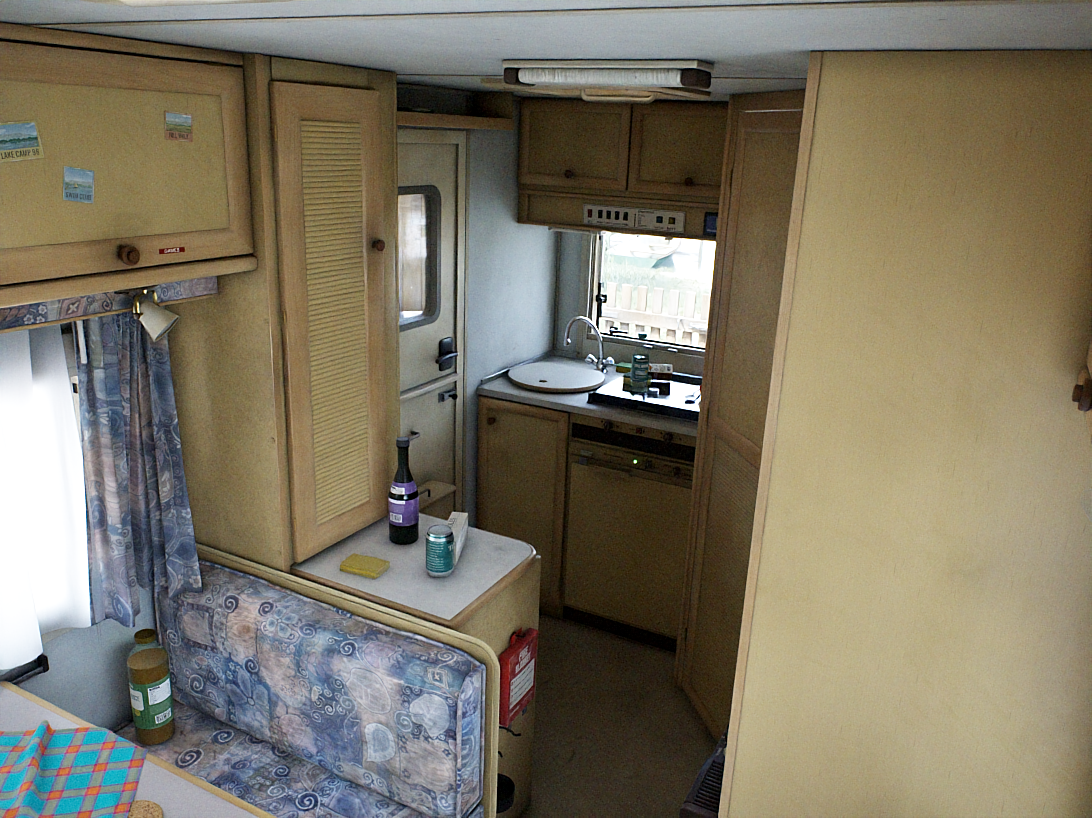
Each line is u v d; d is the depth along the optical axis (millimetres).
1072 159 1133
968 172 1192
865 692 1446
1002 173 1173
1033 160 1153
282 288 1878
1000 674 1337
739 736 1580
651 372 3294
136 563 2020
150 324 1683
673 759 2685
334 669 1852
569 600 3371
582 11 937
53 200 1443
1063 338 1187
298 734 1954
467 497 3412
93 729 1666
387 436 2327
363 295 2107
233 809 1488
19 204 1394
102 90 1485
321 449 2071
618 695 2981
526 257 3499
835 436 1365
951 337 1252
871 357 1311
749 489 2481
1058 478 1233
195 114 1658
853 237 1281
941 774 1420
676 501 3051
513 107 3216
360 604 1935
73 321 1719
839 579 1419
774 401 1394
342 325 2059
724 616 2671
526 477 3334
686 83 1475
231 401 1990
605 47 1329
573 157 3203
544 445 3260
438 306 3005
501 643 2133
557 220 3319
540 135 3242
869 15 895
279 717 1969
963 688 1369
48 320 1586
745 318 2471
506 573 2095
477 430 3391
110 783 1533
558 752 2694
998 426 1252
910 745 1432
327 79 1904
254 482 2021
